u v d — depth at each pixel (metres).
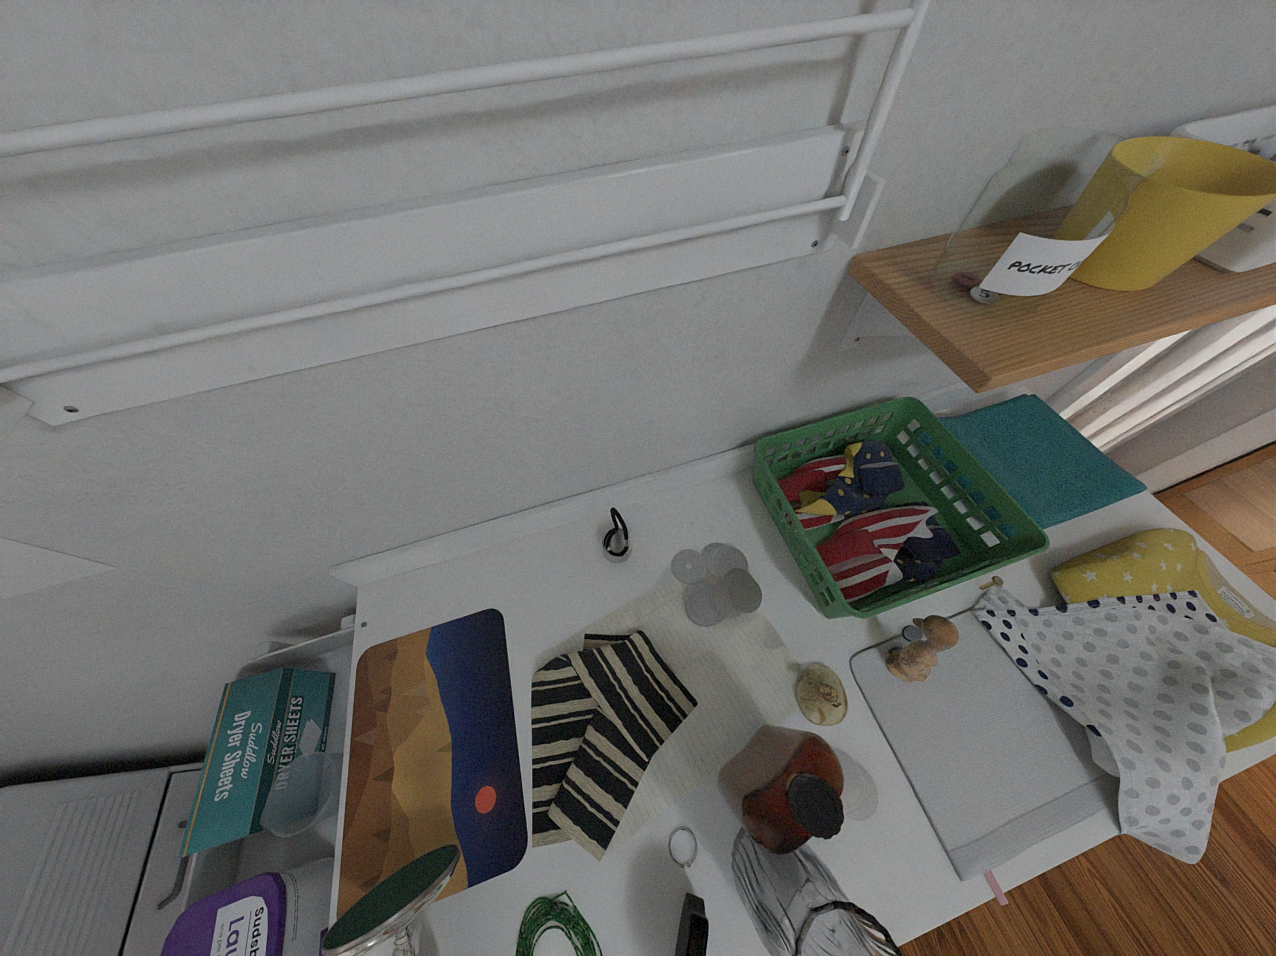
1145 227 0.283
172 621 0.512
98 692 0.608
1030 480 0.581
